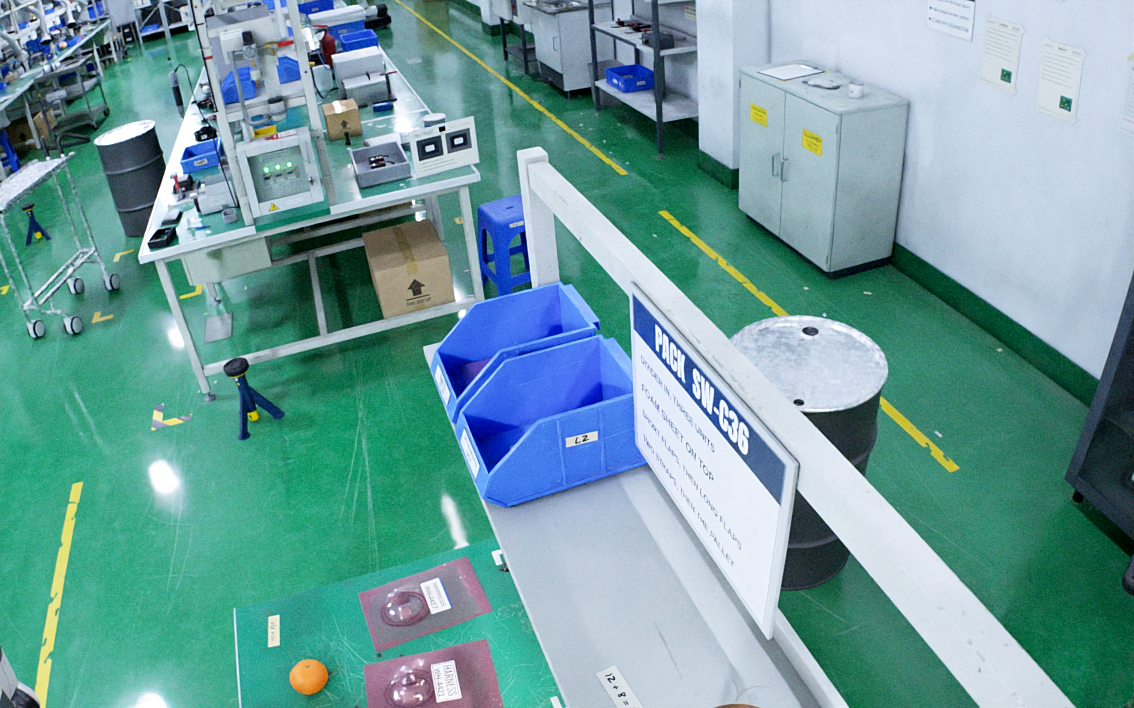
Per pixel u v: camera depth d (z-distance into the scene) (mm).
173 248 3151
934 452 2860
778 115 3984
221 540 2810
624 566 925
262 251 3884
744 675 780
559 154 5873
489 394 1103
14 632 2436
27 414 3614
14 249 3828
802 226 4056
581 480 1043
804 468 625
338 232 5056
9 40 7930
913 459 2845
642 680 790
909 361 3360
